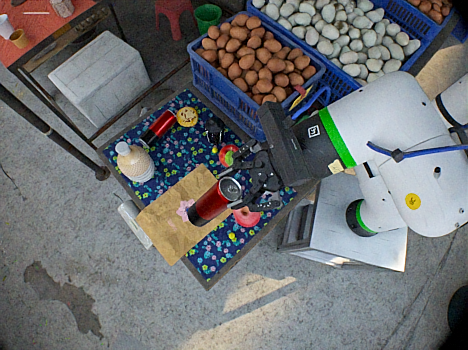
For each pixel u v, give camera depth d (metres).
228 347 1.330
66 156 1.762
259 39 0.802
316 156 0.359
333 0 0.888
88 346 1.326
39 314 1.383
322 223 0.962
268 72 0.765
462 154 0.275
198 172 0.875
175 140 0.922
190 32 2.180
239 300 1.421
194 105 0.976
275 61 0.748
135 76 1.790
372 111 0.314
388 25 0.833
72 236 1.558
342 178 1.026
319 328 1.355
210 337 1.351
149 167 0.801
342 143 0.338
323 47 0.802
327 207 0.984
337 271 1.466
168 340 1.346
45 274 1.471
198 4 2.321
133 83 1.820
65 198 1.650
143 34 2.184
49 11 1.043
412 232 1.535
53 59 2.111
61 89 1.576
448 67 2.050
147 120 0.954
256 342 1.338
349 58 0.786
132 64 1.685
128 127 0.946
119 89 1.749
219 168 0.881
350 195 1.000
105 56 1.665
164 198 0.843
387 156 0.307
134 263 1.500
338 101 0.359
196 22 2.178
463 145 0.249
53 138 1.160
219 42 0.822
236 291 1.439
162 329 1.367
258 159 0.452
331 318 1.372
